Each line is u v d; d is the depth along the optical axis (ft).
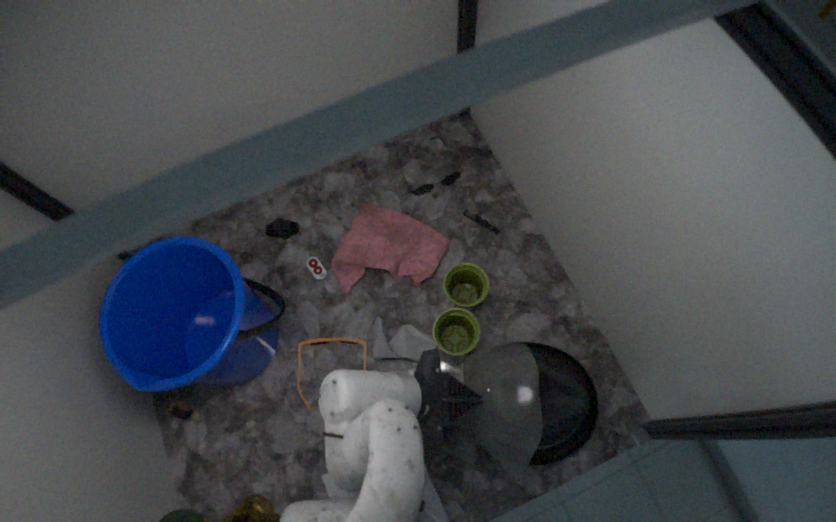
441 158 3.797
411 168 3.781
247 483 3.000
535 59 1.030
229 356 2.637
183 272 3.011
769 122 1.314
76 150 2.631
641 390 2.968
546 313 3.291
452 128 3.895
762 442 4.148
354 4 2.621
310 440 3.080
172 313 3.169
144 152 2.902
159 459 2.980
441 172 3.751
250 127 3.132
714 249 1.797
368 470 1.581
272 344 3.210
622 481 5.195
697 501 5.045
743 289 1.720
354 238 3.433
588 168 2.485
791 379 1.628
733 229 1.651
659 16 1.062
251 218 3.705
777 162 1.346
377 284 3.443
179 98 2.667
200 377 2.597
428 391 2.258
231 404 3.193
